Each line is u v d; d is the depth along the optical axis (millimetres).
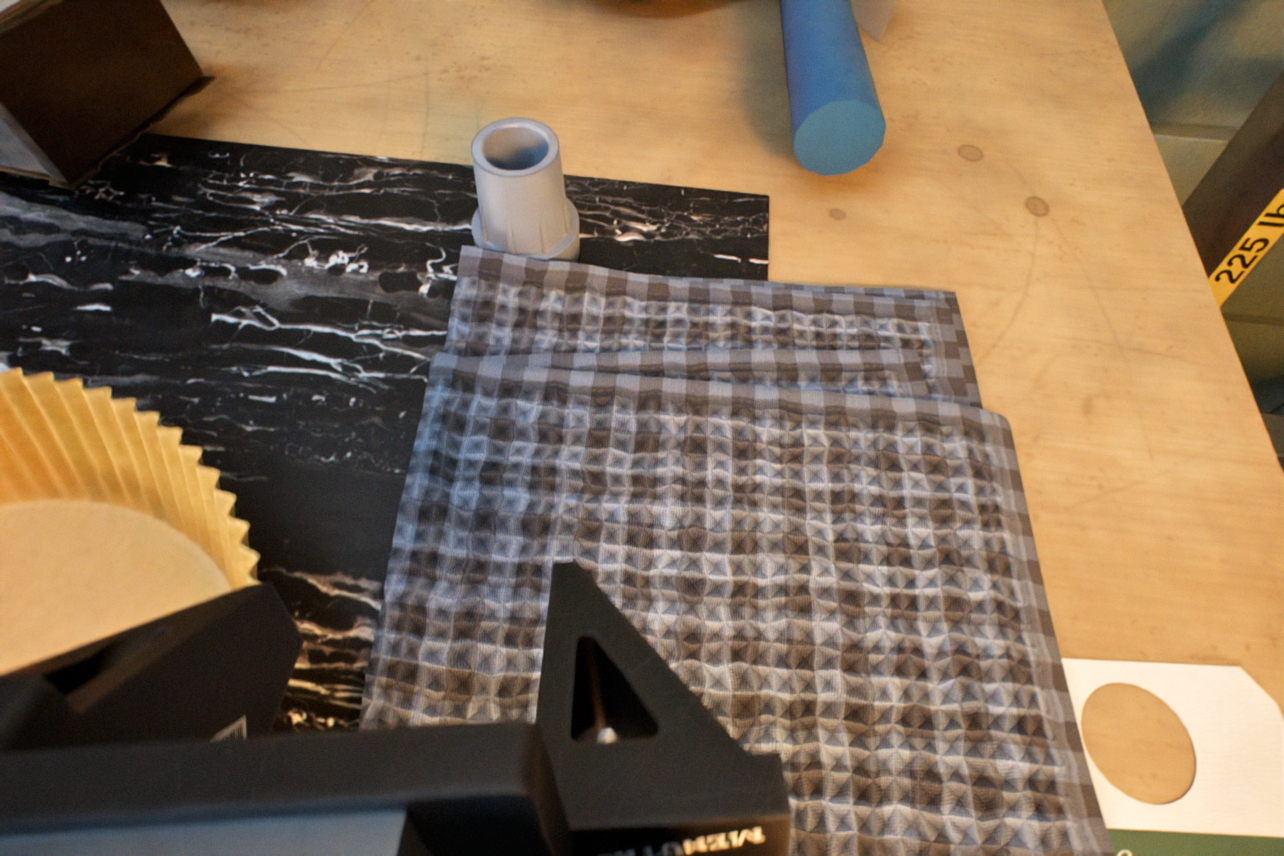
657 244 292
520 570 213
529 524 220
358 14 366
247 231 288
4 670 202
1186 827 194
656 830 85
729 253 291
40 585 214
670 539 219
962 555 221
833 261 292
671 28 369
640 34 365
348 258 282
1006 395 263
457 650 201
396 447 242
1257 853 192
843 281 287
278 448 240
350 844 63
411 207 297
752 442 237
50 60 254
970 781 190
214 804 65
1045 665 209
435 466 226
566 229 266
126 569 217
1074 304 286
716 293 274
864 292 281
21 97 248
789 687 199
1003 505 234
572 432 237
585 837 86
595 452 233
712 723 94
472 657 200
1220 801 198
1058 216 310
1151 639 220
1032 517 239
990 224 306
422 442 229
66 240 282
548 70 348
